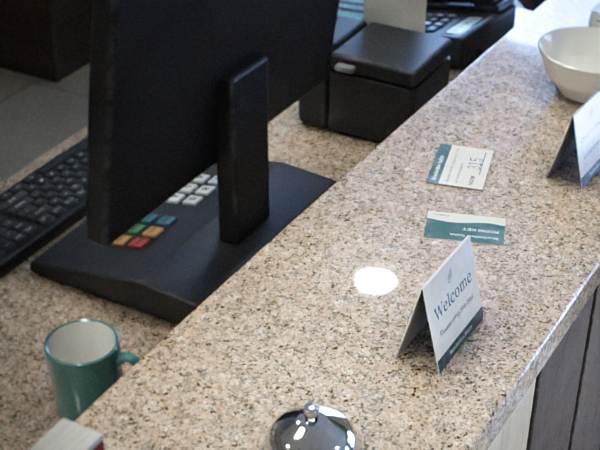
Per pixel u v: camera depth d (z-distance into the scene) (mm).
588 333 1655
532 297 1247
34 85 3910
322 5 1569
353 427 1026
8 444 1295
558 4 1872
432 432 1077
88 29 3987
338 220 1335
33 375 1387
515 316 1220
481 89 1612
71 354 1338
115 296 1491
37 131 3665
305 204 1630
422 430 1078
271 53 1496
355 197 1374
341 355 1152
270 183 1659
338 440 1000
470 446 1068
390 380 1129
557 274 1283
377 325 1192
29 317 1472
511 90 1617
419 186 1403
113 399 1079
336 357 1149
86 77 3974
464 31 2081
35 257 1572
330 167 1801
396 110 1814
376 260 1279
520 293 1251
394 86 1793
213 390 1099
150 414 1068
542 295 1251
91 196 1295
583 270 1293
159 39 1241
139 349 1439
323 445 993
